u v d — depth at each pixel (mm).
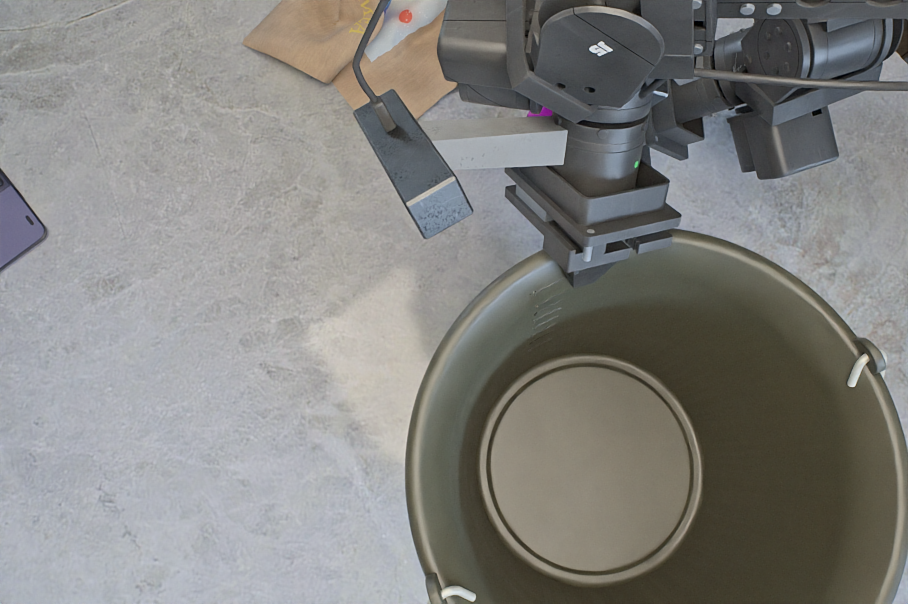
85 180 760
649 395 718
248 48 792
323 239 751
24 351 725
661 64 356
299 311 736
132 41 792
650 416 714
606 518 695
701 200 765
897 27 506
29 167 762
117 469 704
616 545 690
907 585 692
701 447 710
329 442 711
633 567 689
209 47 792
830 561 501
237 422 714
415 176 390
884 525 479
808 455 550
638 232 450
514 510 695
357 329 733
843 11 325
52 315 732
